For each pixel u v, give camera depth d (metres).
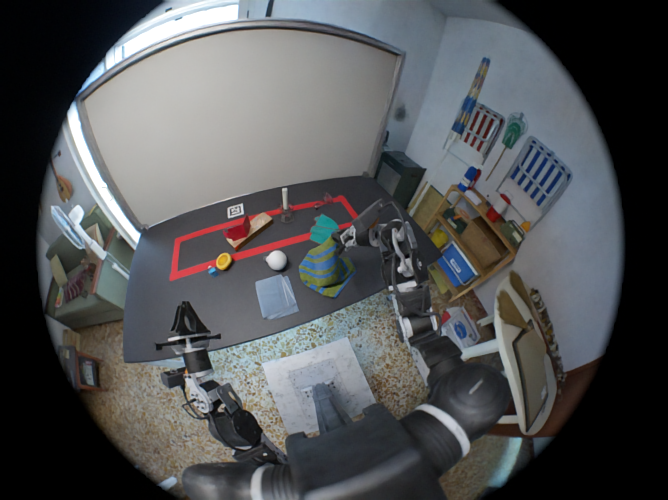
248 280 0.641
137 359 0.304
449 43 0.637
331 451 0.087
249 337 0.509
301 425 0.489
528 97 0.372
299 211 0.918
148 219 0.678
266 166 0.889
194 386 0.171
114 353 0.541
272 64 0.458
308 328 1.216
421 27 0.576
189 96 0.393
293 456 0.084
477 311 1.414
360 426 0.125
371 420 0.131
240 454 0.125
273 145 0.807
